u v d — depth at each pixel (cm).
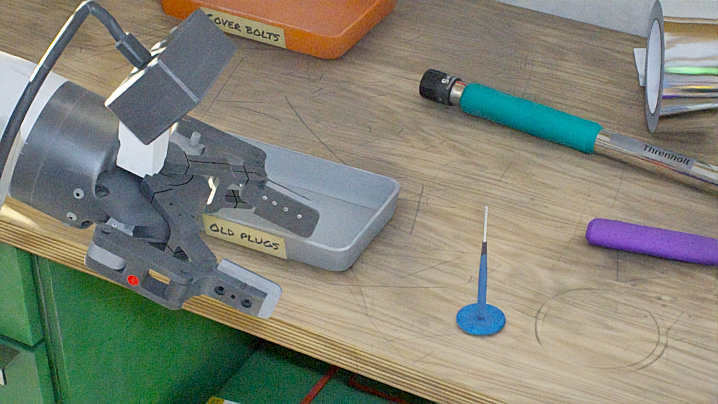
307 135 122.4
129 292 135.2
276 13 139.0
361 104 126.3
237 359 158.7
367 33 136.3
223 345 154.9
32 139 81.1
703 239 107.4
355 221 112.2
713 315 103.3
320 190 115.3
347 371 158.7
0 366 126.3
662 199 114.6
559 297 105.1
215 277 80.3
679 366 99.1
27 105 74.9
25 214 113.8
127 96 77.7
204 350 151.4
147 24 138.1
